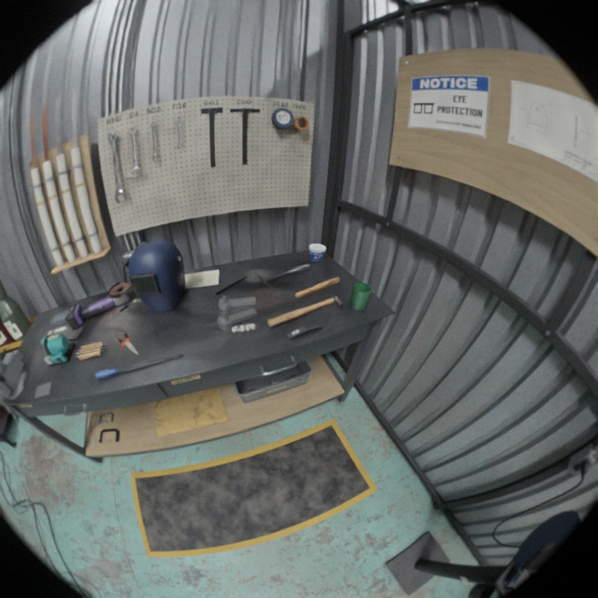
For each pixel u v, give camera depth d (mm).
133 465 884
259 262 1196
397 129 638
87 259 737
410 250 856
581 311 223
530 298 405
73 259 715
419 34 287
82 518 402
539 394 363
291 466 1061
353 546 632
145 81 476
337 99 855
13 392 296
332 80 800
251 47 549
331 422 1315
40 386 395
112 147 552
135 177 712
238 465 1039
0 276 482
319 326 798
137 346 657
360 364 1132
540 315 362
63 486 506
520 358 442
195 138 734
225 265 1158
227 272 1096
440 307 767
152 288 707
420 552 497
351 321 833
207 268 1127
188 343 697
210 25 383
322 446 1173
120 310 786
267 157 932
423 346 888
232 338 733
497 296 498
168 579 322
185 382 670
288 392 1302
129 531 504
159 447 899
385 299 1084
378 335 1195
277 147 916
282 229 1324
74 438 850
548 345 349
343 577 464
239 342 721
